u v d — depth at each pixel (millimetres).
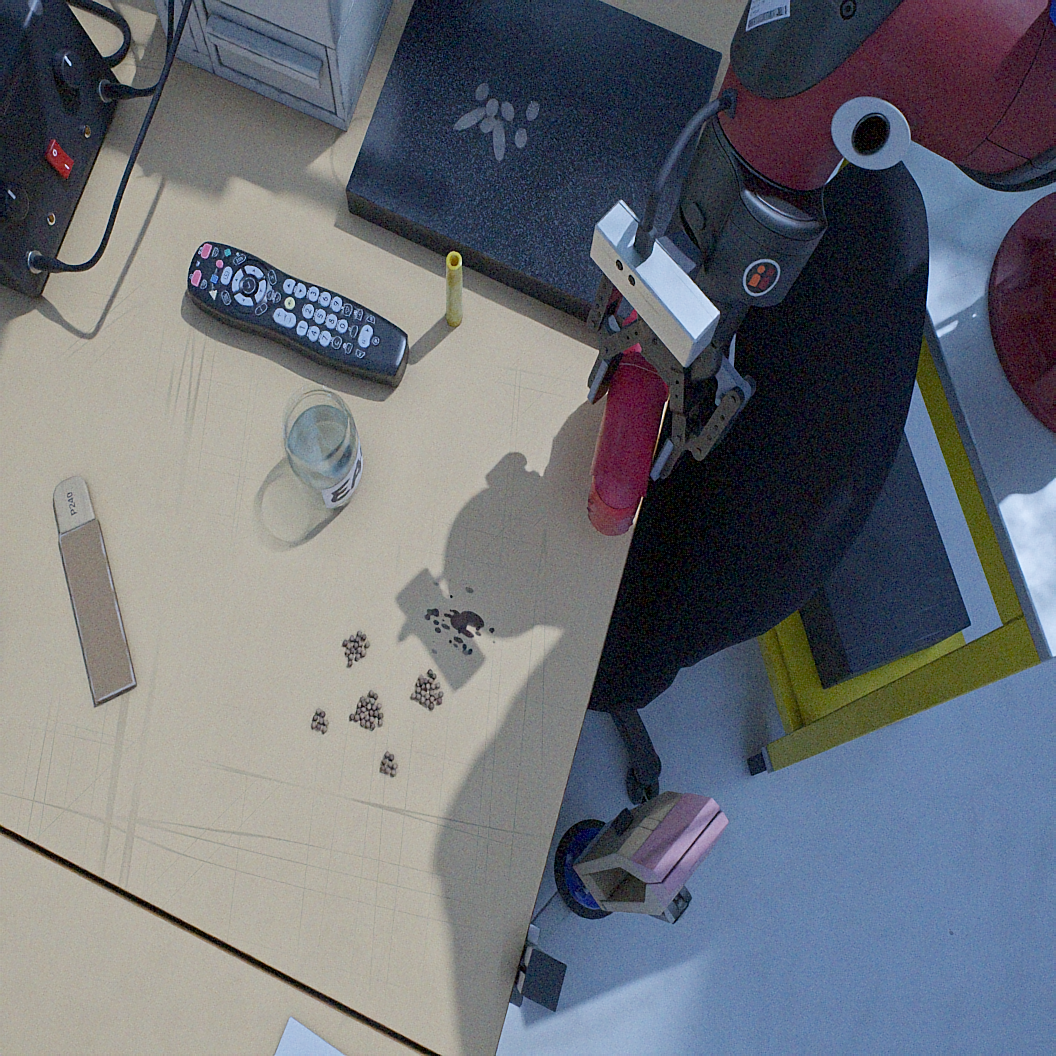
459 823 771
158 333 854
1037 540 788
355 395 842
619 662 1102
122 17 909
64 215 858
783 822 1522
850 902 1498
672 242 565
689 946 1486
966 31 468
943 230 842
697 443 681
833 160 532
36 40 800
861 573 1266
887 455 708
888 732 1549
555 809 773
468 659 797
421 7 882
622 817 973
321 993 748
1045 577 782
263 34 828
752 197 529
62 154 838
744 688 1563
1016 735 1547
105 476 828
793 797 1529
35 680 794
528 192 845
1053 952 1483
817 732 1256
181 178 883
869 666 1244
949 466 849
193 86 902
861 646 1248
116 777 779
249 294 831
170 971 750
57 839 770
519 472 828
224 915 758
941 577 1265
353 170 850
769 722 1552
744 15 521
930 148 523
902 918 1493
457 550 815
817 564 732
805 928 1491
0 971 750
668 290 547
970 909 1496
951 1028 1462
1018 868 1507
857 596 1260
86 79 852
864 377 738
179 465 830
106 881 796
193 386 844
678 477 1149
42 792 777
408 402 840
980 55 472
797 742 1330
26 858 767
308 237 871
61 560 814
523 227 839
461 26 878
